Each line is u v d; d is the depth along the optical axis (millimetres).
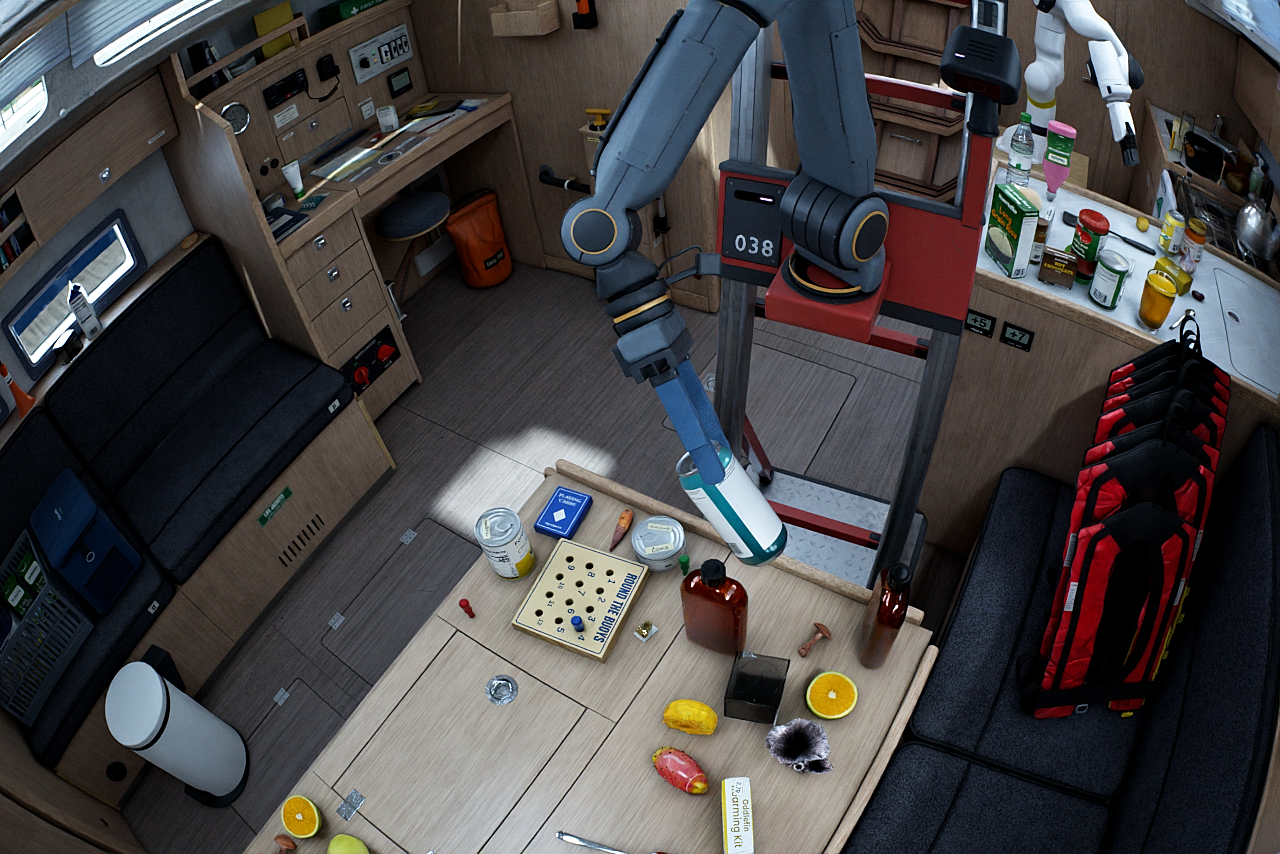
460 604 1083
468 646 1082
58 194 1283
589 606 1090
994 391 1450
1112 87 1255
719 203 1128
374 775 931
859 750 903
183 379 1959
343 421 2053
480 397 2525
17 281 1406
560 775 925
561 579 1146
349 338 2231
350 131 2362
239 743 1616
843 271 992
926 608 1792
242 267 1975
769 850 819
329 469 2060
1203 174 1644
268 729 1694
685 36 621
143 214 1812
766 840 830
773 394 2387
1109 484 993
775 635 1047
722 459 756
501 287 2974
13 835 748
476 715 999
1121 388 1064
